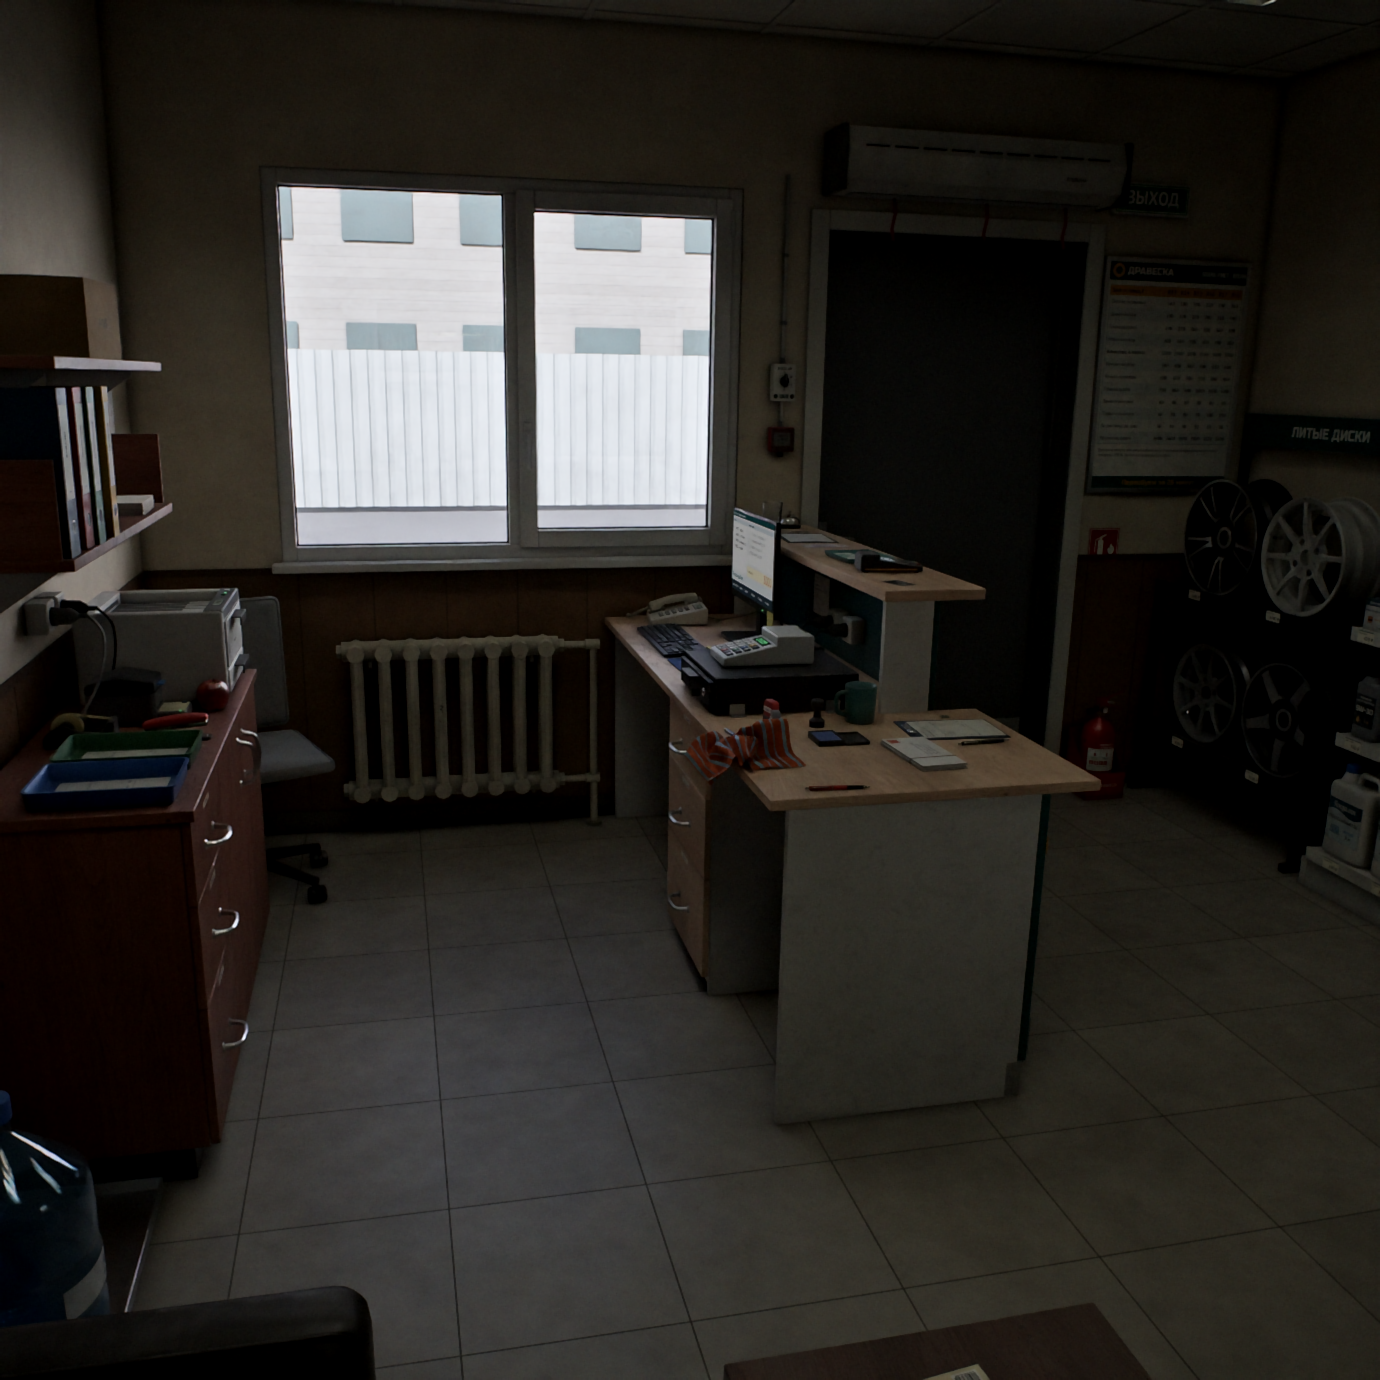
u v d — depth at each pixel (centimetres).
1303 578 429.4
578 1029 317.7
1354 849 394.1
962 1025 282.5
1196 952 366.1
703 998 334.8
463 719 439.4
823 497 480.2
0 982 236.7
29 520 222.7
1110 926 383.2
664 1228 243.1
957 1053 284.1
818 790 264.8
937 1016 280.3
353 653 424.4
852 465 479.7
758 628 416.8
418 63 397.7
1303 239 459.2
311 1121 276.1
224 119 389.2
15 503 221.5
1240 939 375.1
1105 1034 318.8
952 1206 250.9
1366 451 427.2
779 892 333.3
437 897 397.0
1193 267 472.9
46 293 246.9
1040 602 506.9
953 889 273.1
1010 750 296.0
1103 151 434.8
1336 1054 310.0
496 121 407.1
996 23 402.3
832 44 424.7
